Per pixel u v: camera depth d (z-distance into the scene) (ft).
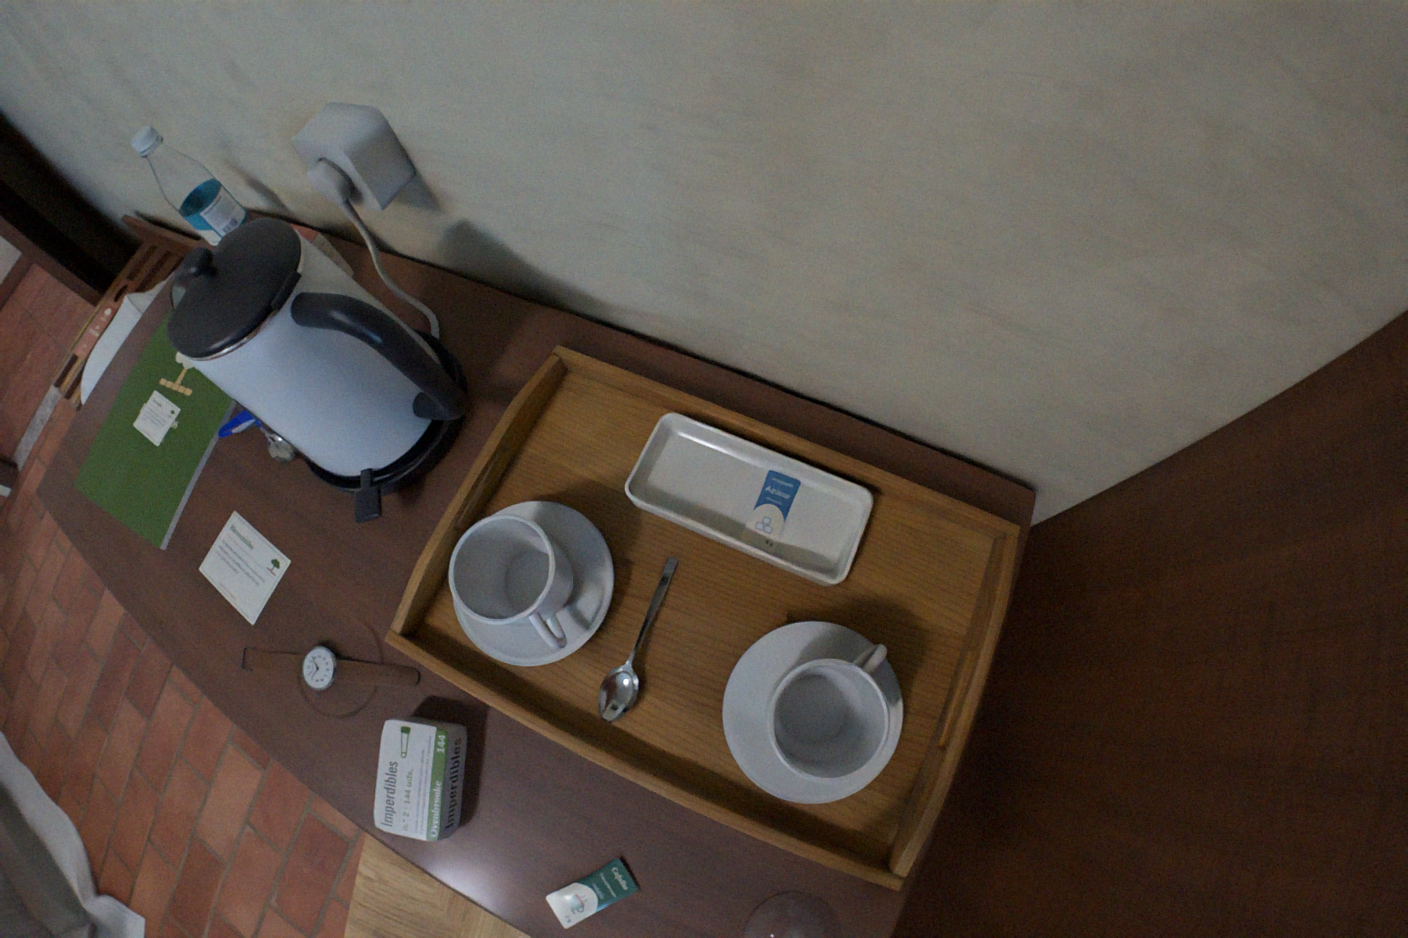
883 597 1.377
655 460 1.513
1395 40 0.281
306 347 1.059
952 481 1.516
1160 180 0.640
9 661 3.561
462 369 1.679
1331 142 0.436
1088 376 1.073
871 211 0.966
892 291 1.134
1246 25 0.398
